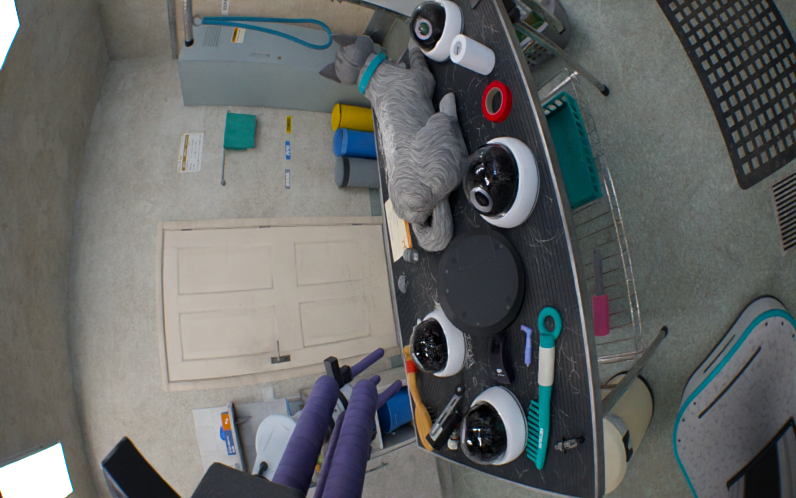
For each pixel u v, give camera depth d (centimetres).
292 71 199.3
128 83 148.3
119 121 141.8
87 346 101.1
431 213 62.7
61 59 58.4
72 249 103.5
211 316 170.0
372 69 57.4
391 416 171.3
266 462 32.9
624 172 92.2
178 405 139.3
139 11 121.4
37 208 57.2
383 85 57.9
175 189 169.0
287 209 219.3
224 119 201.5
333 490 9.8
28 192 45.8
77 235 108.2
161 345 141.3
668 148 75.9
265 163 216.1
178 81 179.8
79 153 109.2
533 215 43.8
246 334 181.7
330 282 227.4
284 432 37.2
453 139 51.7
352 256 242.2
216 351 166.4
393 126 55.5
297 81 210.5
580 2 97.8
